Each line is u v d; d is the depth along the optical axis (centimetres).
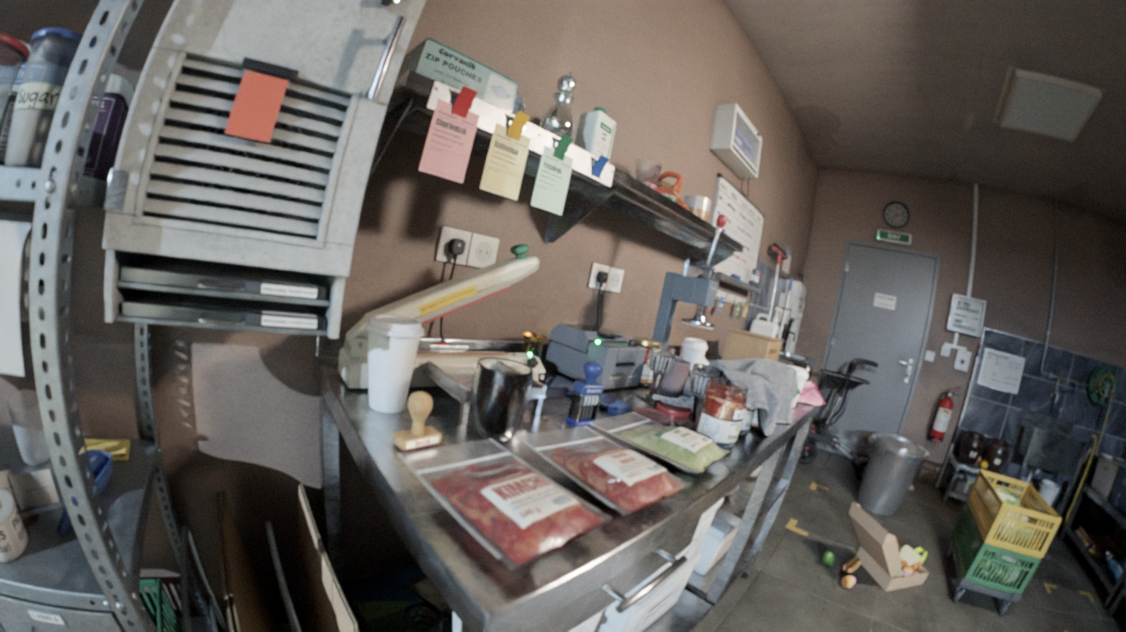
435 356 72.0
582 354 97.1
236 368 60.4
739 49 179.4
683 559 48.1
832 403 285.6
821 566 143.7
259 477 65.5
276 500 68.6
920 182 267.5
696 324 110.7
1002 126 136.4
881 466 200.4
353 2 31.9
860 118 226.8
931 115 178.8
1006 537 89.4
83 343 34.2
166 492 45.2
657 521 41.0
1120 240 106.9
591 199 102.6
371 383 53.9
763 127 216.8
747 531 96.6
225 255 30.2
